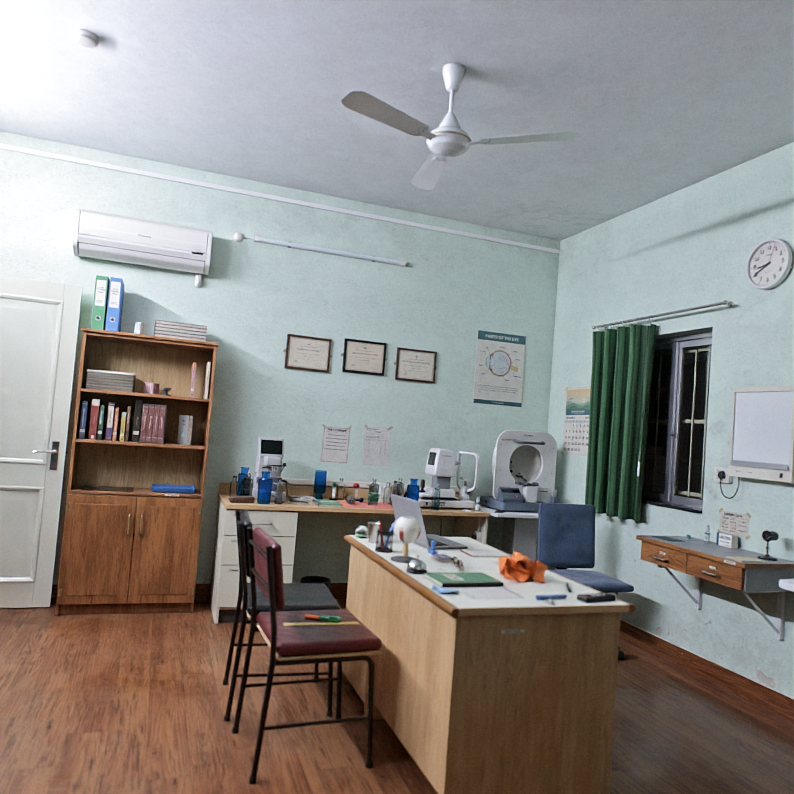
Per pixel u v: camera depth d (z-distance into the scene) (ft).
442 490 15.995
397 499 11.114
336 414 16.490
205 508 15.389
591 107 11.191
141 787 7.586
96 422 13.846
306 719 9.642
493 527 17.918
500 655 7.357
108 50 10.577
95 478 14.526
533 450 17.573
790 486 11.305
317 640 8.222
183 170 15.352
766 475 11.447
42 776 7.653
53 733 8.664
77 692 9.950
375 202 16.770
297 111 12.162
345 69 10.595
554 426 18.238
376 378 16.861
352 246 16.705
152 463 14.929
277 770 8.181
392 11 9.026
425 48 9.840
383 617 9.351
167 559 14.089
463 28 9.283
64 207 14.492
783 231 11.885
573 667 7.675
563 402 17.931
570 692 7.655
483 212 16.892
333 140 13.288
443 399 17.482
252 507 13.886
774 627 11.136
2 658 11.025
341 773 8.227
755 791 8.574
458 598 7.519
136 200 14.995
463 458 17.650
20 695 9.700
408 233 17.226
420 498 15.876
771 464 11.328
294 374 16.150
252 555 9.167
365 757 8.670
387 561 9.294
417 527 9.345
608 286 16.526
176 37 10.059
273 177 15.582
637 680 12.313
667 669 13.059
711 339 13.879
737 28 8.819
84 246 14.124
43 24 9.988
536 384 18.448
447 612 7.174
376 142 13.226
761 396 11.716
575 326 17.717
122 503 13.820
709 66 9.737
